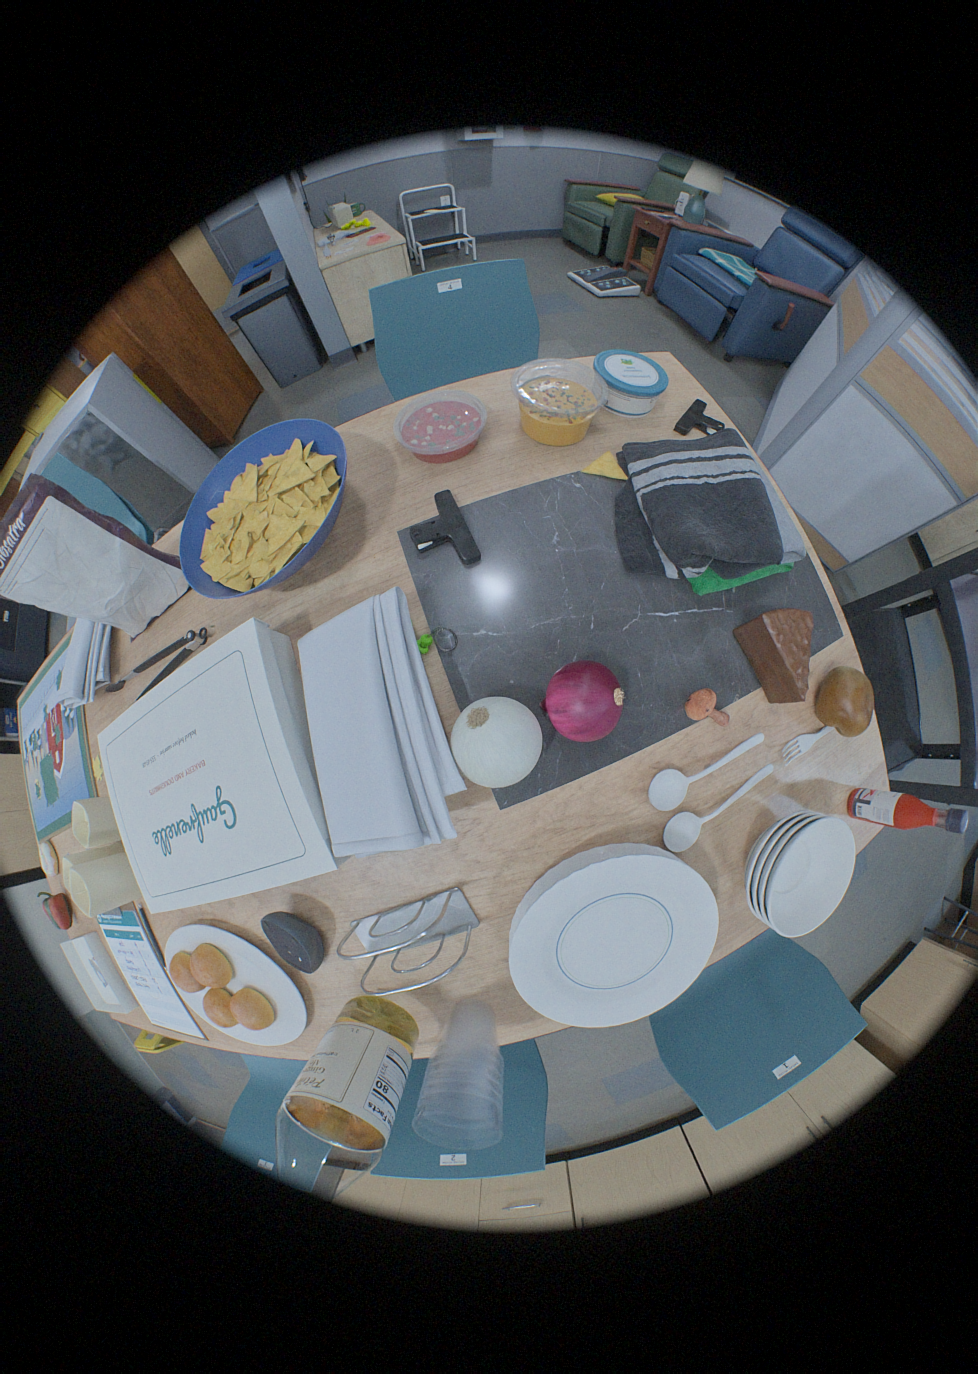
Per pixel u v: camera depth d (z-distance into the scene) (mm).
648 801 355
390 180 790
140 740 289
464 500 397
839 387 547
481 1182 629
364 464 407
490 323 557
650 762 360
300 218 478
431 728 308
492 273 440
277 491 335
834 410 623
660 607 380
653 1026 490
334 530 394
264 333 943
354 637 315
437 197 1035
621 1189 468
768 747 361
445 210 1087
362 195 846
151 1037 816
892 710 904
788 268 803
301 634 378
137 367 594
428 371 633
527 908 296
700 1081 325
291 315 928
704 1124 685
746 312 968
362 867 345
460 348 602
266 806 283
